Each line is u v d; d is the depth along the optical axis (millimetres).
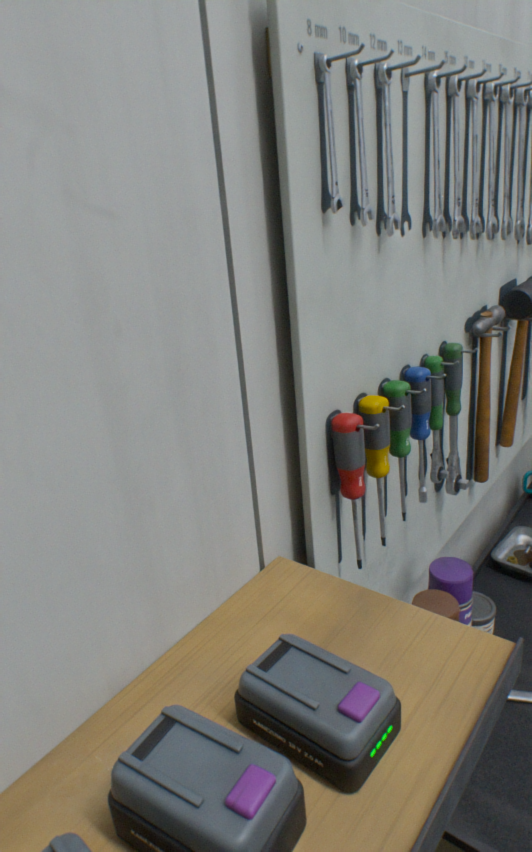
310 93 558
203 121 500
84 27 403
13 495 419
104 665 513
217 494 595
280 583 651
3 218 381
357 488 695
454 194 820
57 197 408
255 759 390
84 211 426
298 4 524
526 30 1061
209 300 540
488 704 475
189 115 487
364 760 421
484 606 1044
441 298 881
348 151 624
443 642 551
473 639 551
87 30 405
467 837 735
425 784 427
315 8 544
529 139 1079
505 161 956
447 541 1182
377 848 389
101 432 470
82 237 428
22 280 398
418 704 490
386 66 632
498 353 1142
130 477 501
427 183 781
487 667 519
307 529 700
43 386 423
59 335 426
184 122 484
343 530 756
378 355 753
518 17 1021
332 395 680
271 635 579
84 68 408
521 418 1358
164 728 416
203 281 531
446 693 498
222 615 611
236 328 583
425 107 743
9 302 393
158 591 551
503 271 1085
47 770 464
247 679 471
